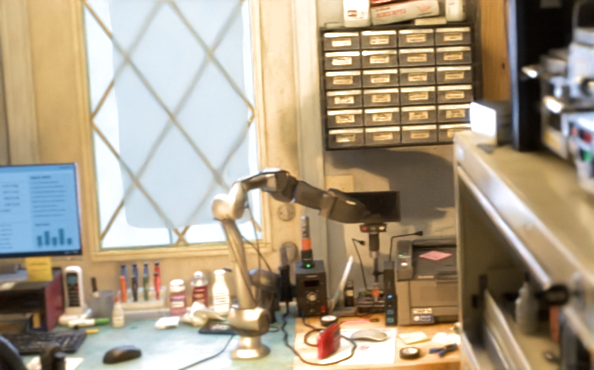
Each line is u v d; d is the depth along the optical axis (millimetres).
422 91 3484
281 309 3295
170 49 3449
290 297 3223
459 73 3330
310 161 3485
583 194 1248
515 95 1544
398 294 3074
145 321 3228
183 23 3442
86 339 3082
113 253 3511
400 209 3539
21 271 3255
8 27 3363
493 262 1790
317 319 3193
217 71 3468
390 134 3341
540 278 1130
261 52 3460
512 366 1537
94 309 3228
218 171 3512
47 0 3401
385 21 3362
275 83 3486
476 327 1797
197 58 3458
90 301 3244
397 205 3218
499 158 1509
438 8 3370
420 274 3062
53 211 3134
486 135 1666
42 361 2575
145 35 3437
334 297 3354
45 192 3126
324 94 3299
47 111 3448
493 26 3459
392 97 3480
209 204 3522
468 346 1731
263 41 3465
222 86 3475
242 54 3466
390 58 3463
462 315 1799
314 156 3484
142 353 2948
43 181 3121
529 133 1545
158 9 3430
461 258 1785
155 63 3452
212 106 3481
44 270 3154
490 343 1698
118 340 3064
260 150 3498
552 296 949
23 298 3092
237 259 2826
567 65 1361
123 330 3151
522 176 1371
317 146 3474
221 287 3249
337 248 3542
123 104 3462
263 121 3486
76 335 3046
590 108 1145
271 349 2942
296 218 3550
